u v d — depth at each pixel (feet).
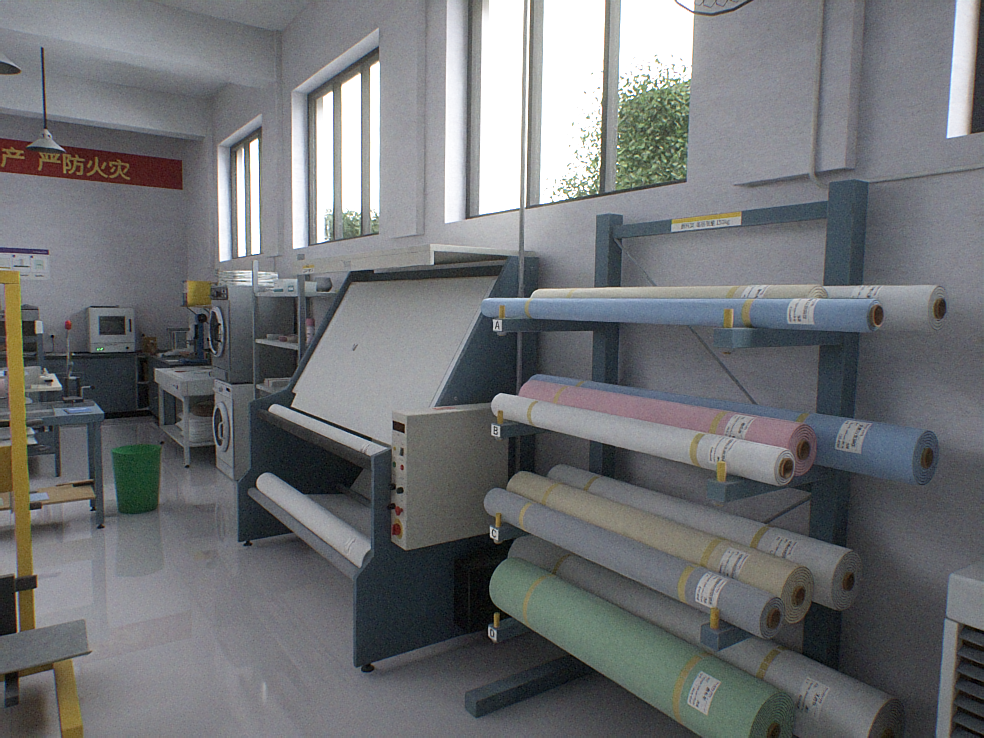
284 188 21.194
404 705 8.898
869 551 6.990
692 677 6.550
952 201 6.261
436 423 9.492
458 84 13.444
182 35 19.479
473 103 13.481
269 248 21.993
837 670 7.117
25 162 29.023
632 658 7.084
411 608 10.041
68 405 16.032
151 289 32.147
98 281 30.901
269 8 19.292
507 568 9.072
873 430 6.072
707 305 6.424
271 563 13.646
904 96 6.561
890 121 6.673
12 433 8.572
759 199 7.862
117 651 10.146
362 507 14.374
